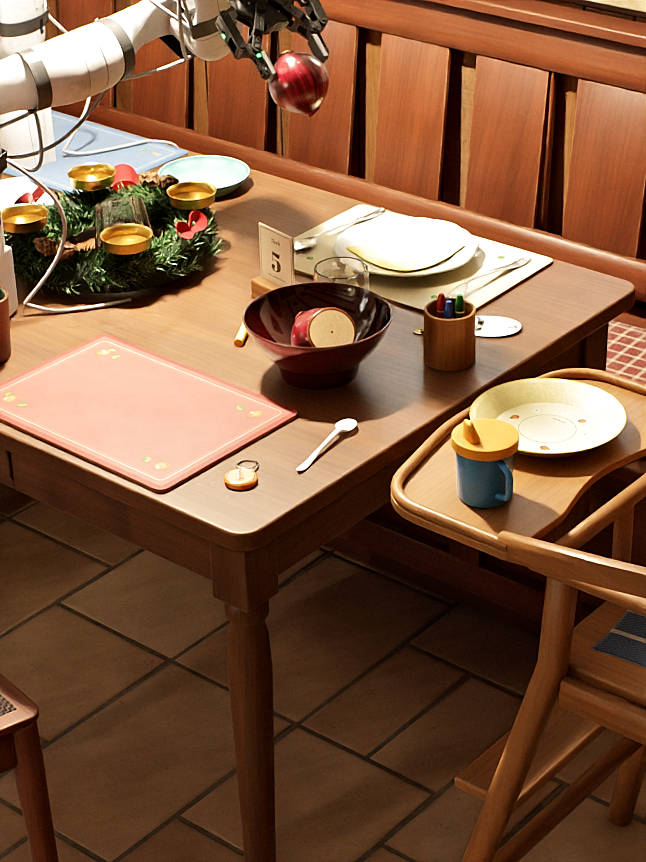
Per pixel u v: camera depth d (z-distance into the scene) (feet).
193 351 8.487
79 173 9.637
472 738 9.976
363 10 11.356
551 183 11.163
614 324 10.600
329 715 10.168
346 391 8.134
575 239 10.908
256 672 7.702
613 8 10.406
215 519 7.270
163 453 7.676
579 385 7.963
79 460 7.678
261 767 7.957
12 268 8.752
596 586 6.908
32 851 8.137
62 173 10.302
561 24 10.400
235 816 9.487
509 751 7.514
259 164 12.256
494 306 8.816
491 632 10.788
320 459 7.644
